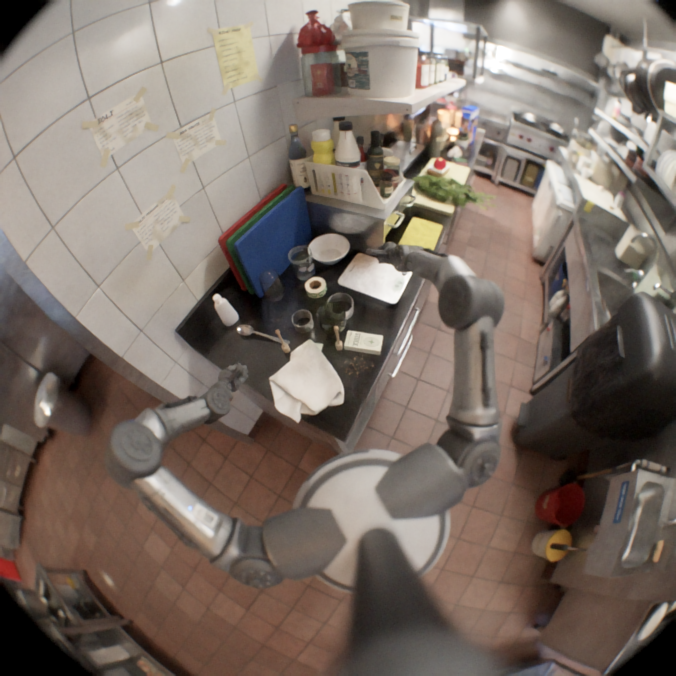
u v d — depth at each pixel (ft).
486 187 9.934
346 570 0.851
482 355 1.191
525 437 4.170
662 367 1.436
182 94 1.456
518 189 9.993
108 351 1.787
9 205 0.576
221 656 1.926
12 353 2.993
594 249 4.794
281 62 2.102
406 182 3.321
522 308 6.433
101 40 0.501
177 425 1.231
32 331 3.636
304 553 0.871
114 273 1.666
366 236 3.181
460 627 2.494
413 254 1.770
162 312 2.295
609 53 2.553
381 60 1.919
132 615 1.991
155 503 0.816
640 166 2.522
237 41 1.504
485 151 10.792
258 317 2.935
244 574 0.803
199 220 2.323
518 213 8.883
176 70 1.253
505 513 3.831
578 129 7.347
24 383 3.415
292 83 2.432
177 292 2.400
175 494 0.891
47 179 0.808
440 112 6.371
